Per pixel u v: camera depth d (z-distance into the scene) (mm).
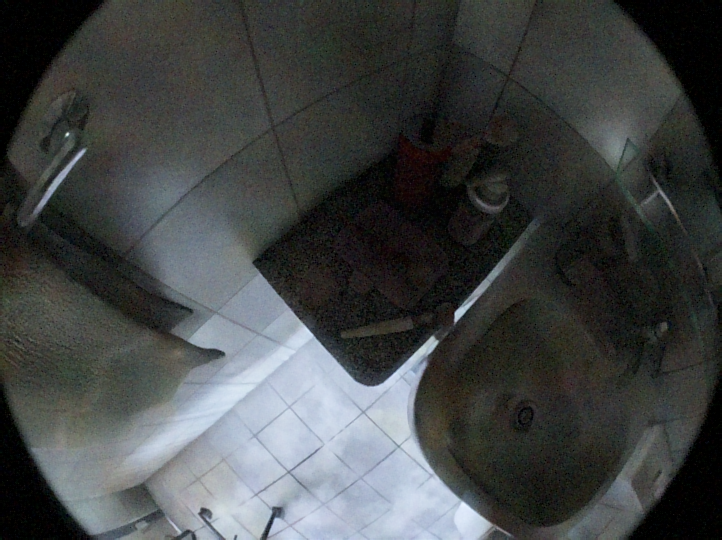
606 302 394
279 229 446
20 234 69
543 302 405
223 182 288
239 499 982
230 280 443
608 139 257
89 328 146
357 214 476
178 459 1020
